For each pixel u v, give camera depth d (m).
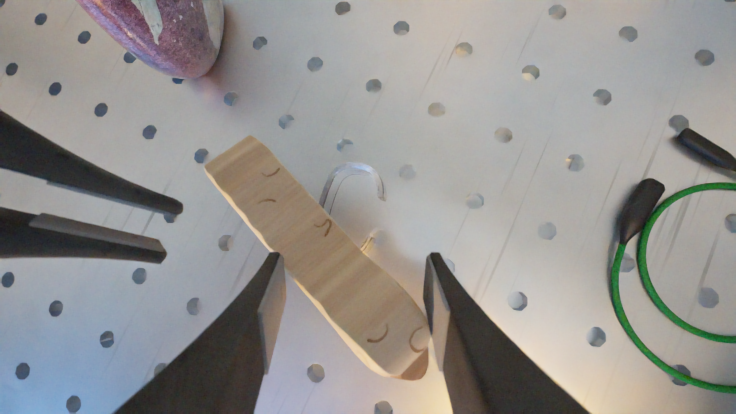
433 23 0.293
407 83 0.288
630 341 0.241
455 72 0.284
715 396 0.230
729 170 0.249
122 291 0.291
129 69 0.322
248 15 0.315
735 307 0.236
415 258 0.266
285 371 0.265
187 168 0.300
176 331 0.280
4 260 0.308
